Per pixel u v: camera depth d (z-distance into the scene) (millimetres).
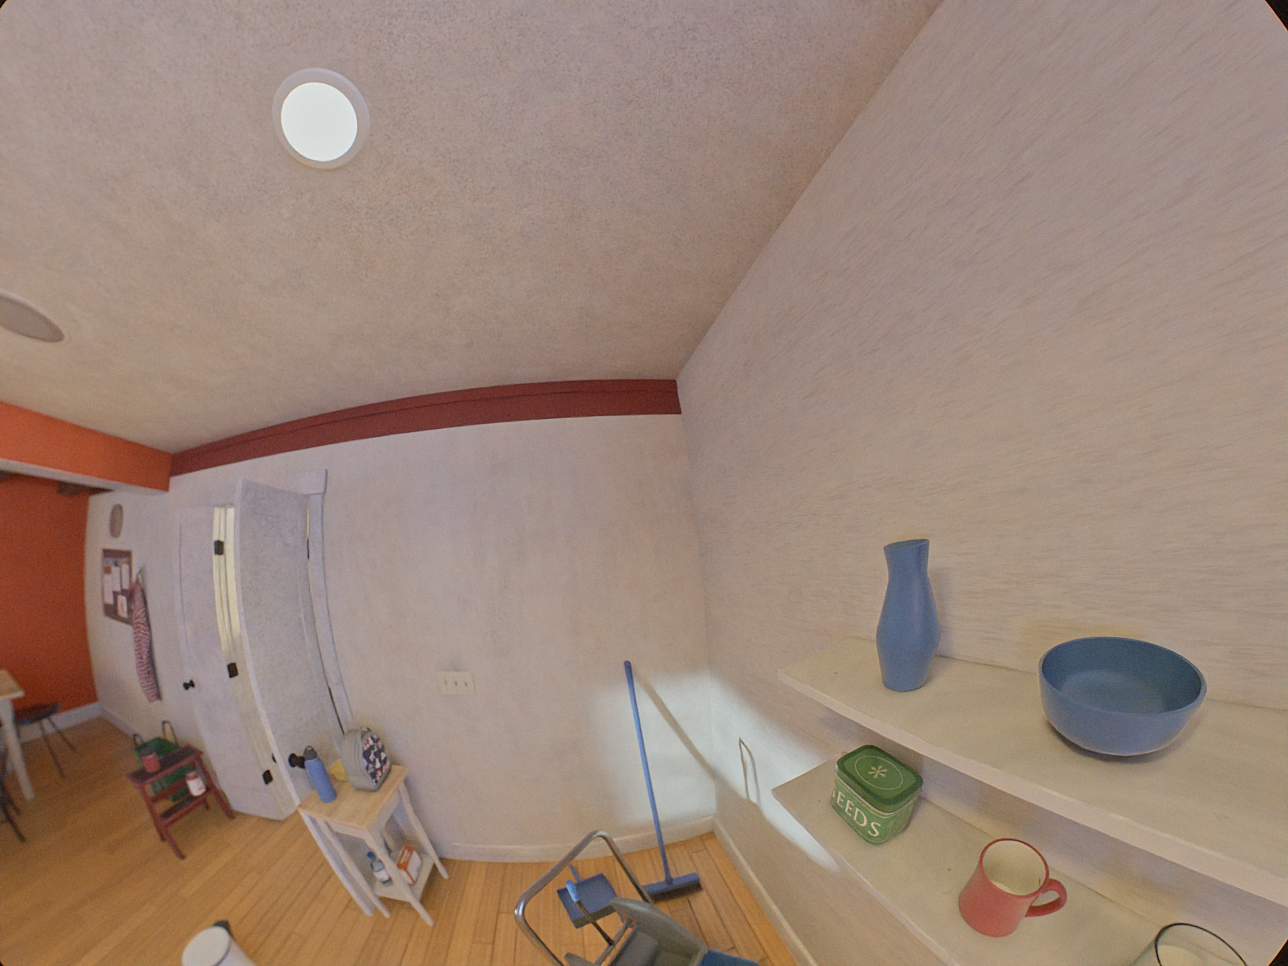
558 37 142
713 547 1156
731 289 811
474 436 1195
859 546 496
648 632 1194
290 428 973
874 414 443
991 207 133
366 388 982
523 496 1196
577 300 818
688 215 542
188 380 389
